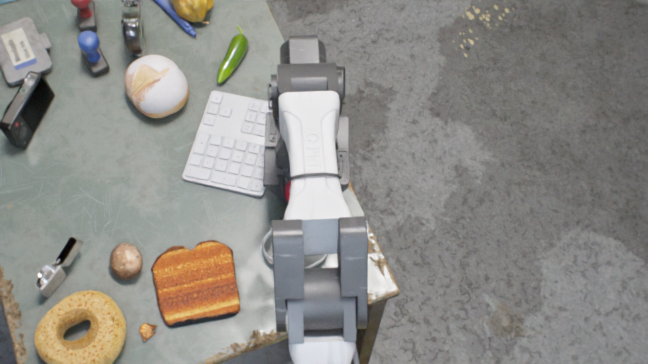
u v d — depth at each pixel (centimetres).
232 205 125.3
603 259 206.2
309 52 107.1
